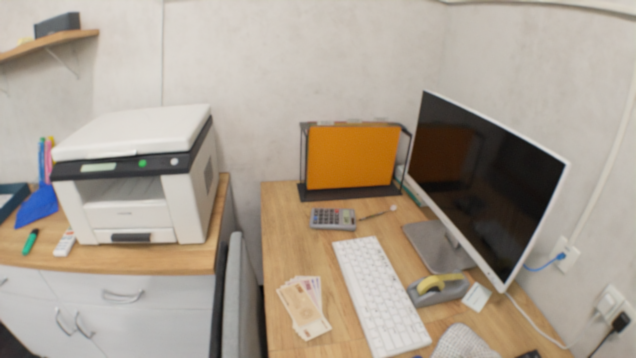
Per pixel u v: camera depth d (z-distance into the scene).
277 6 0.802
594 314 0.393
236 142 1.010
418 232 0.837
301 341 0.524
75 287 0.612
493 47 0.702
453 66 0.912
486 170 0.575
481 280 0.668
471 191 0.631
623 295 0.327
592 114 0.421
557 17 0.455
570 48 0.444
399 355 0.495
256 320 0.566
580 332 0.420
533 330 0.505
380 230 0.861
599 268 0.403
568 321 0.464
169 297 0.681
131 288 0.644
